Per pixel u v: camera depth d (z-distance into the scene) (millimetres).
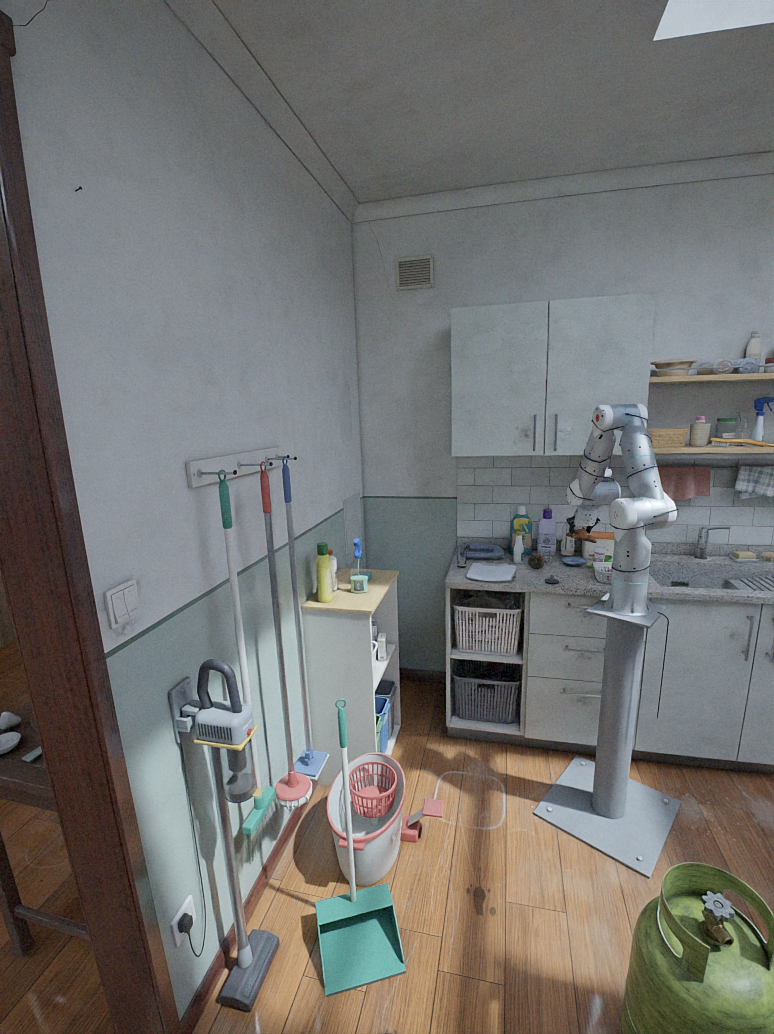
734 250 2155
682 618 2015
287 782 1746
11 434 865
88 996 1370
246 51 1365
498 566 2372
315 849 1859
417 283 2511
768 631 1943
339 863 1758
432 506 2767
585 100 1649
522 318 2161
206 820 1366
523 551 2439
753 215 2107
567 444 2234
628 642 1756
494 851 1823
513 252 2378
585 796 2052
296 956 1476
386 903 1539
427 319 2547
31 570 928
